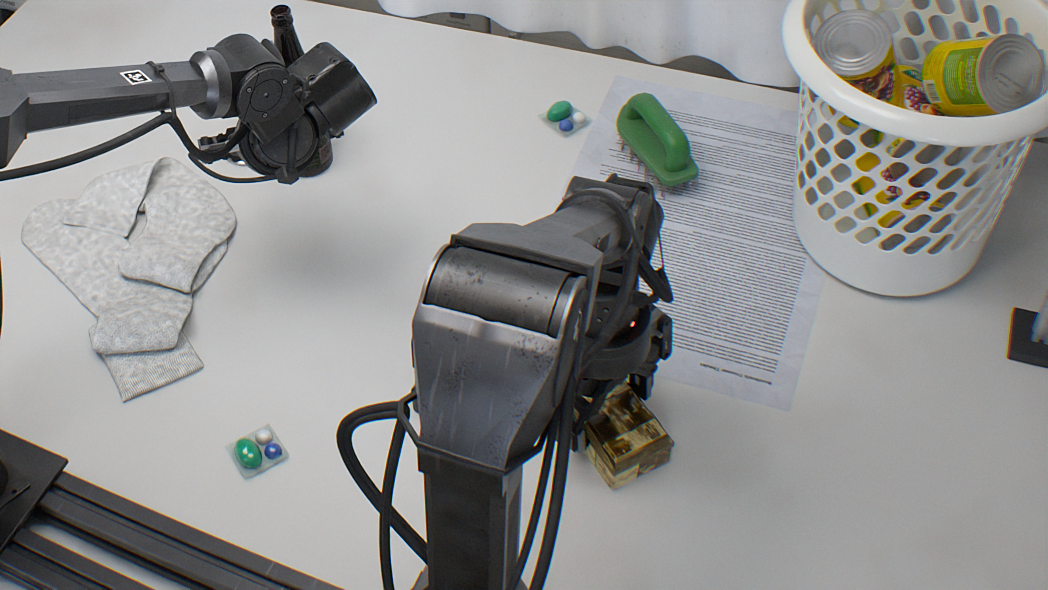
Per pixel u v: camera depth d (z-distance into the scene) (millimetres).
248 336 1246
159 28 1705
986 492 928
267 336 1241
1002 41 1002
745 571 933
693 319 1148
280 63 990
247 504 1088
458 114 1450
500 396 623
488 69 1504
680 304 1165
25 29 1767
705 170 1298
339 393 1168
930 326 1074
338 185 1395
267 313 1265
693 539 968
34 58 1706
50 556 1035
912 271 1067
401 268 1279
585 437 1030
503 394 622
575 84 1451
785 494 979
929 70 1088
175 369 1219
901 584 887
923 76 1098
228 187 1427
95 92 920
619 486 1023
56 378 1248
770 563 933
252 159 1061
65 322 1307
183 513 1093
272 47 1078
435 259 657
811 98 1173
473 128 1426
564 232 717
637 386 1064
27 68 1690
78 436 1184
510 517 670
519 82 1474
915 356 1053
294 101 1010
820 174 1083
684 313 1156
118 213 1408
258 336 1243
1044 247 1109
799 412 1039
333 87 1032
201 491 1108
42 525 1108
